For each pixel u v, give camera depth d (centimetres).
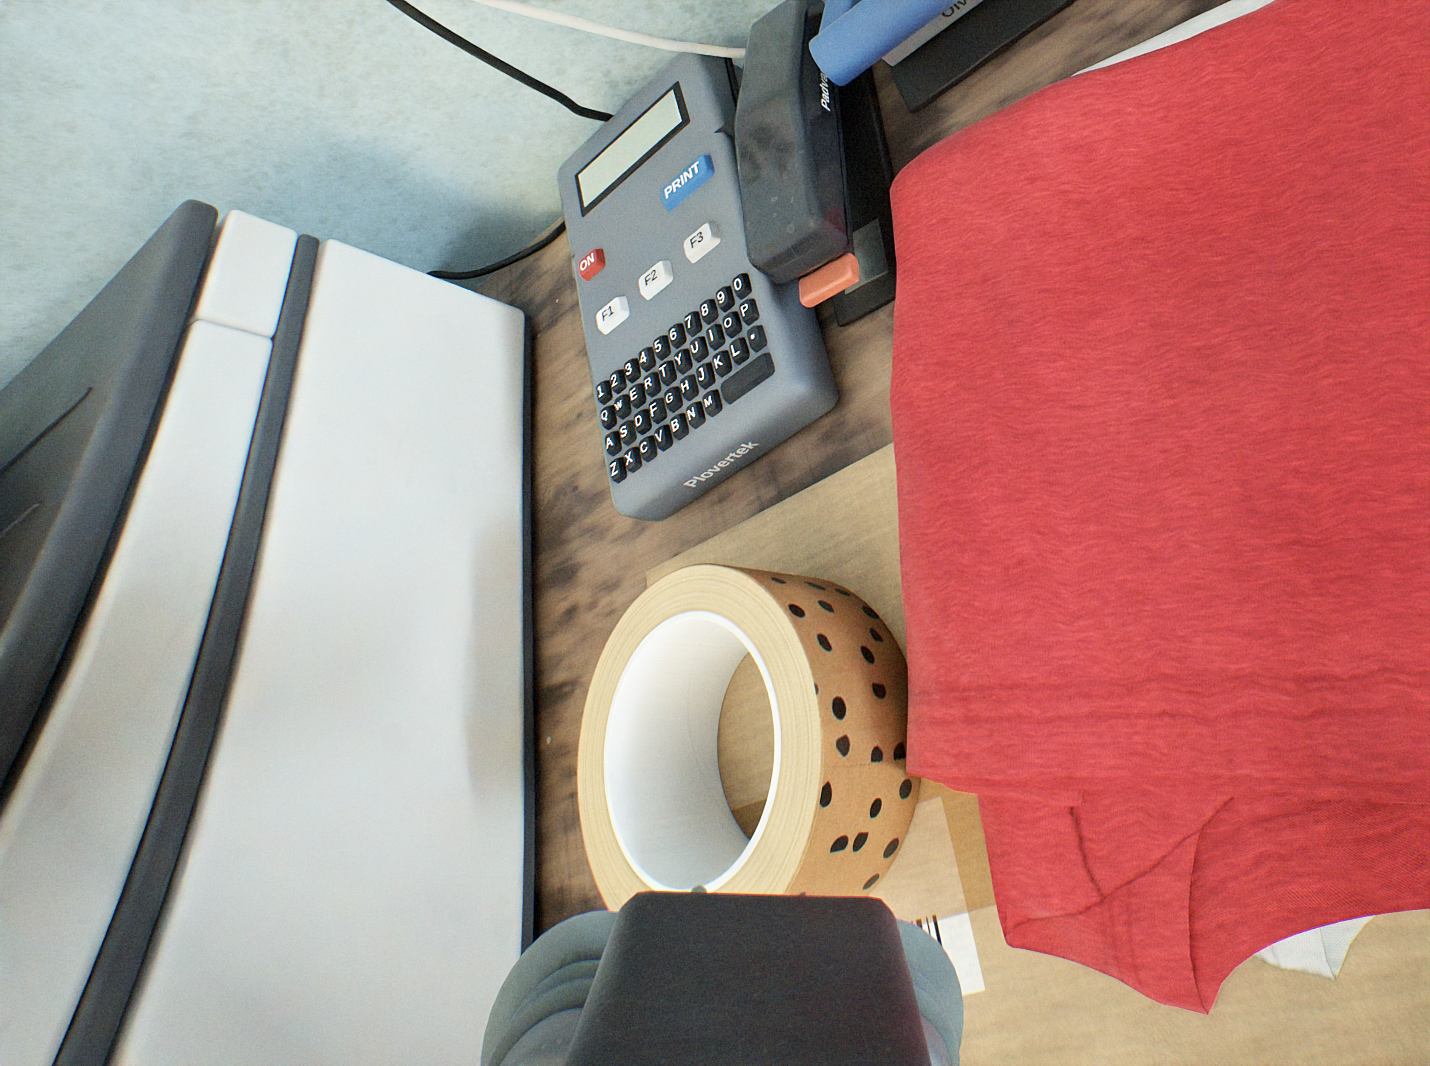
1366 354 23.1
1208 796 21.5
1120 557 24.7
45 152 42.6
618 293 40.4
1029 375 28.1
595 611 38.6
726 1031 7.2
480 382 44.5
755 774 30.2
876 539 31.5
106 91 41.0
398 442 38.8
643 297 39.4
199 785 27.7
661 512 37.0
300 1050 26.2
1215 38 29.6
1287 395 24.1
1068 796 22.6
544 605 40.7
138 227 47.8
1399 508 21.1
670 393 36.0
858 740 25.0
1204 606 23.0
